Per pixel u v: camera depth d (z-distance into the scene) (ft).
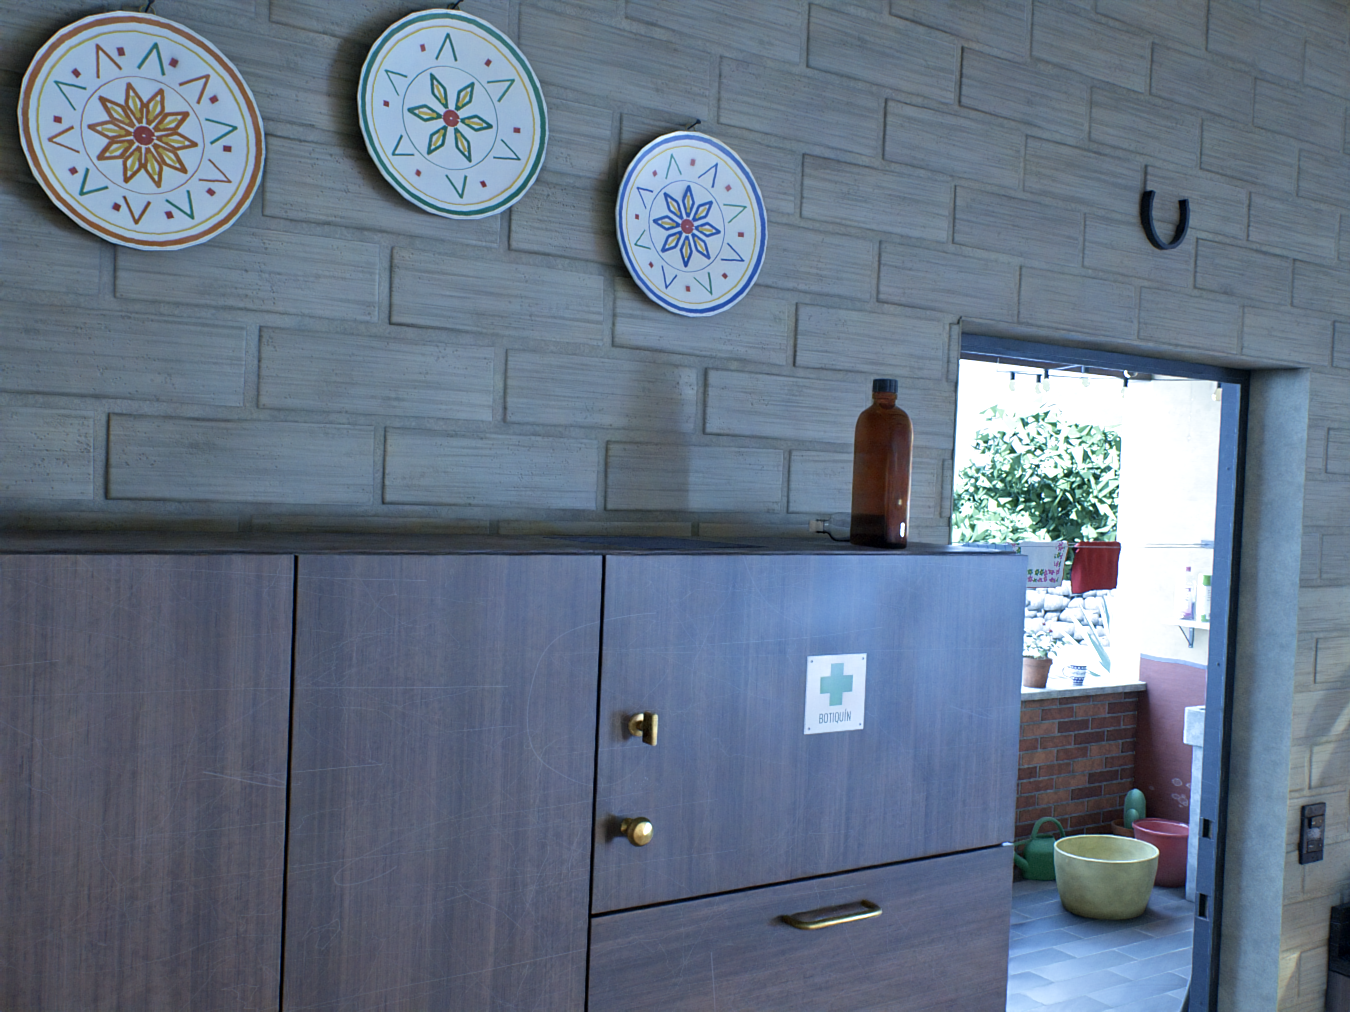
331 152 4.927
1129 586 23.048
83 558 3.599
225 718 3.829
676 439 5.846
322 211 4.917
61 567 3.570
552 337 5.475
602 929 4.575
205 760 3.803
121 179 4.506
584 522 5.595
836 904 5.165
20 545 3.691
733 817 4.867
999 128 6.855
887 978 5.333
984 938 5.636
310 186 4.889
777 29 6.039
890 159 6.451
